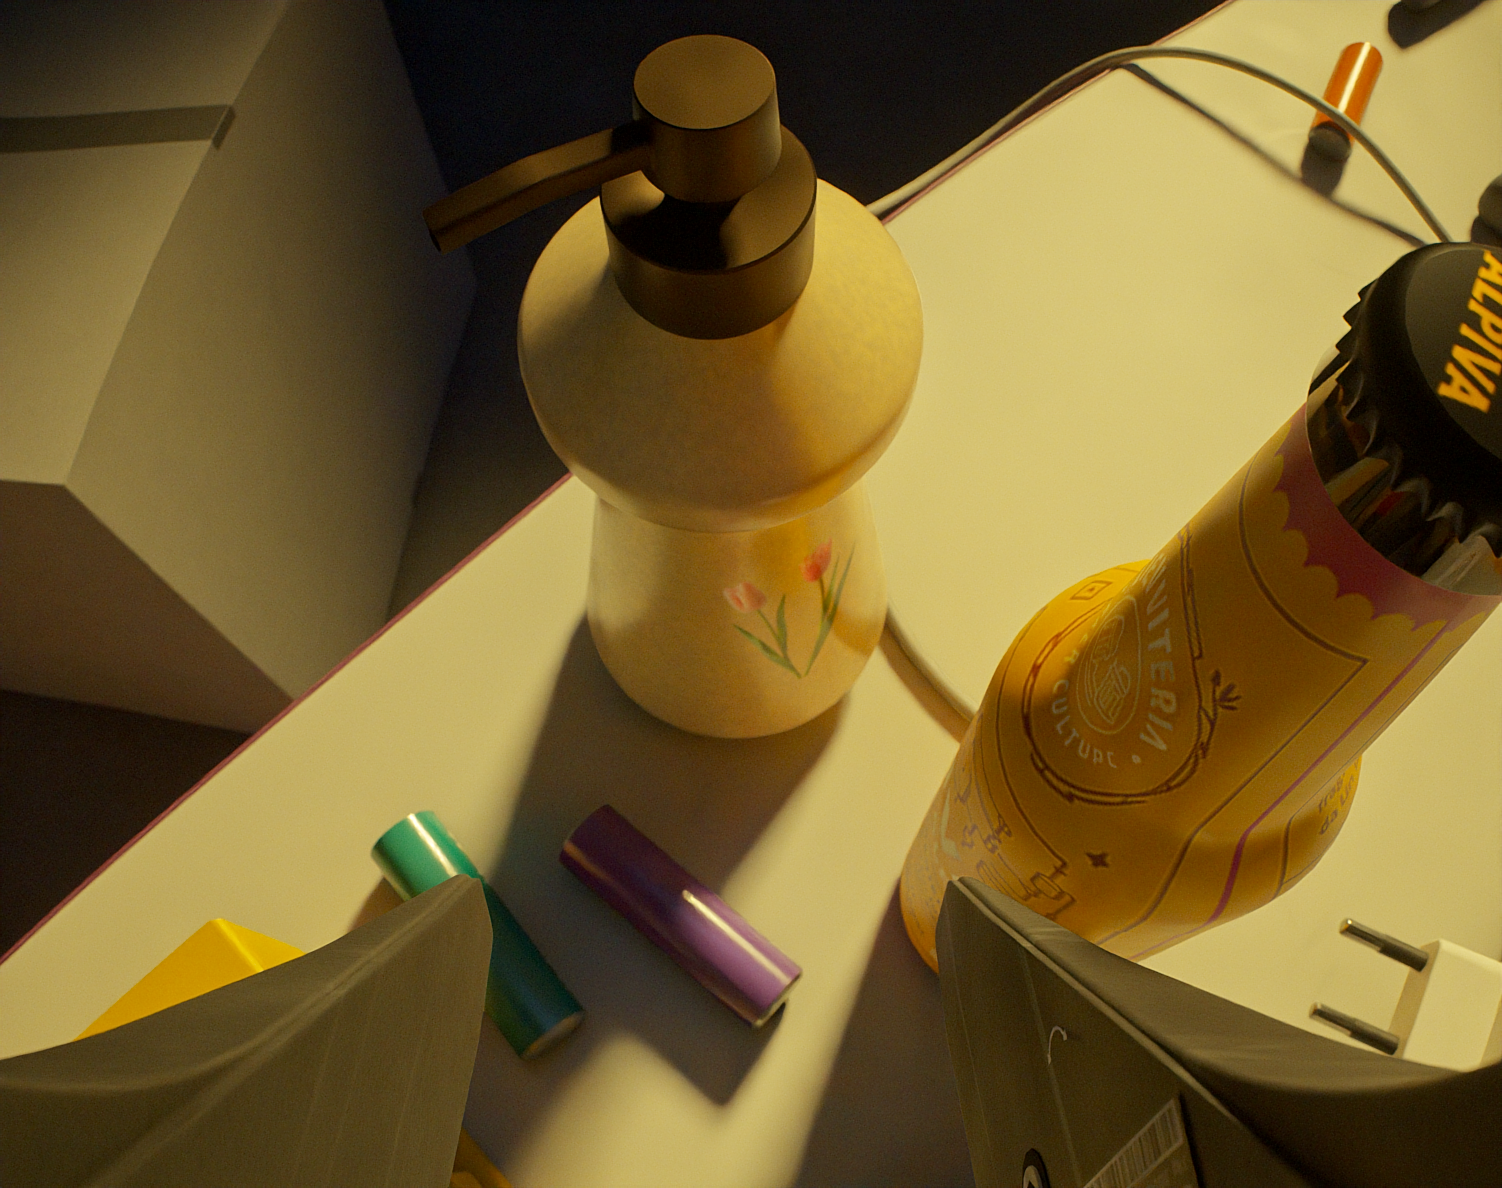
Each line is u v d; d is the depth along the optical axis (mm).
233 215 784
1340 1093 60
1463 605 104
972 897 132
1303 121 351
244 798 322
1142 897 173
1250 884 170
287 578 990
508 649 327
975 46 1318
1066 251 343
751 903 312
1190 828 161
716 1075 304
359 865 317
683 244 173
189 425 801
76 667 1074
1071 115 352
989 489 330
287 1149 85
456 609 329
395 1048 110
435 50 1345
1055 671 170
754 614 256
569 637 326
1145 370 335
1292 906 306
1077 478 329
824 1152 300
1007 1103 118
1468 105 352
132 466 747
